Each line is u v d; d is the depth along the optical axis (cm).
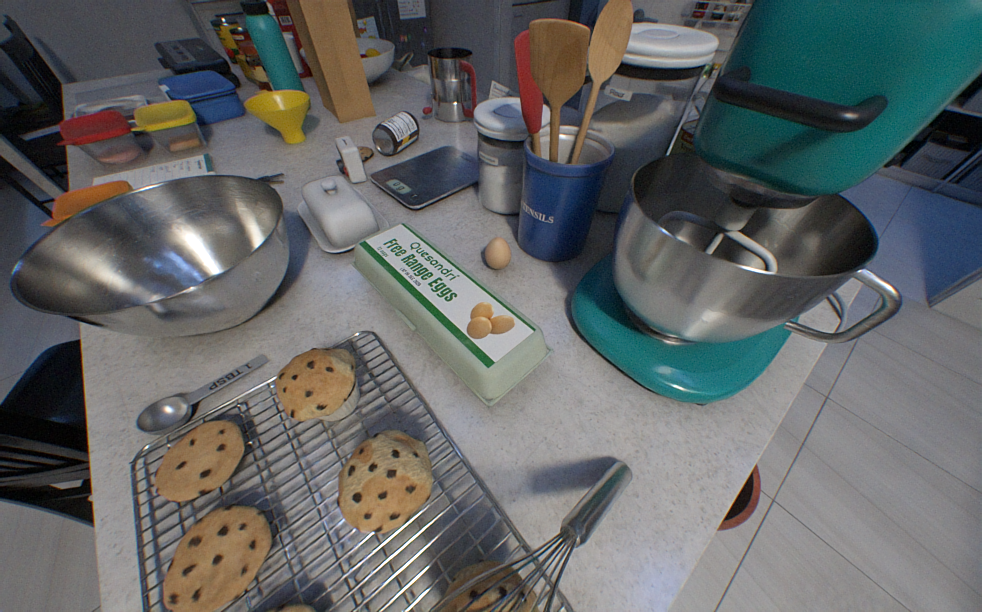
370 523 22.4
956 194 236.3
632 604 25.8
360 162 63.6
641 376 36.1
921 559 101.2
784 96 16.3
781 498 111.6
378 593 26.0
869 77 16.1
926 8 14.2
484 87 326.3
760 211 35.7
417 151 75.9
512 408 36.1
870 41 15.6
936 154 231.4
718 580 97.4
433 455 32.8
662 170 35.2
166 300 30.5
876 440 124.6
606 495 26.3
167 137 79.3
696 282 25.7
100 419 34.8
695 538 28.6
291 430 34.2
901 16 14.7
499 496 30.5
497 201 57.7
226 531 26.2
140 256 43.5
